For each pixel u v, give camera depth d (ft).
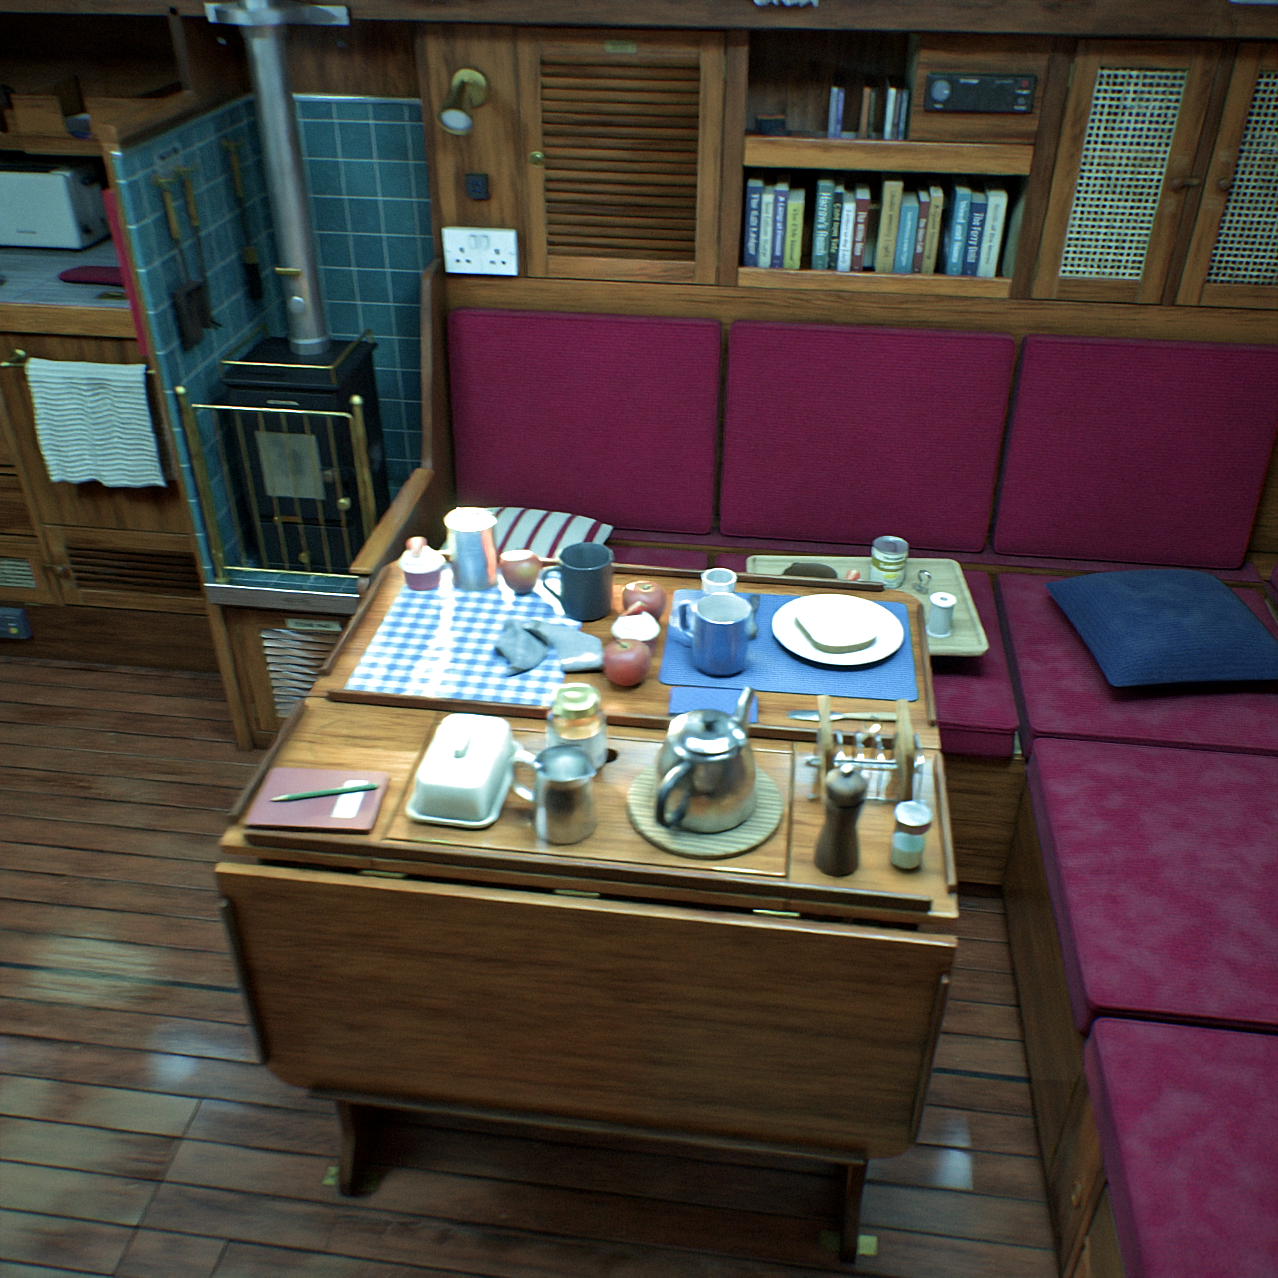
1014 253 8.130
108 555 9.456
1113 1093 4.999
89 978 7.310
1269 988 5.418
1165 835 6.189
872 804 4.970
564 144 7.819
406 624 6.085
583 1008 4.900
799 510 8.597
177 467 7.830
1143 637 7.148
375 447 8.397
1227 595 7.508
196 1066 6.793
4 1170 6.269
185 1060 6.826
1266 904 5.789
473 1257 5.890
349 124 8.183
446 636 5.994
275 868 4.768
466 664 5.793
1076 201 7.590
